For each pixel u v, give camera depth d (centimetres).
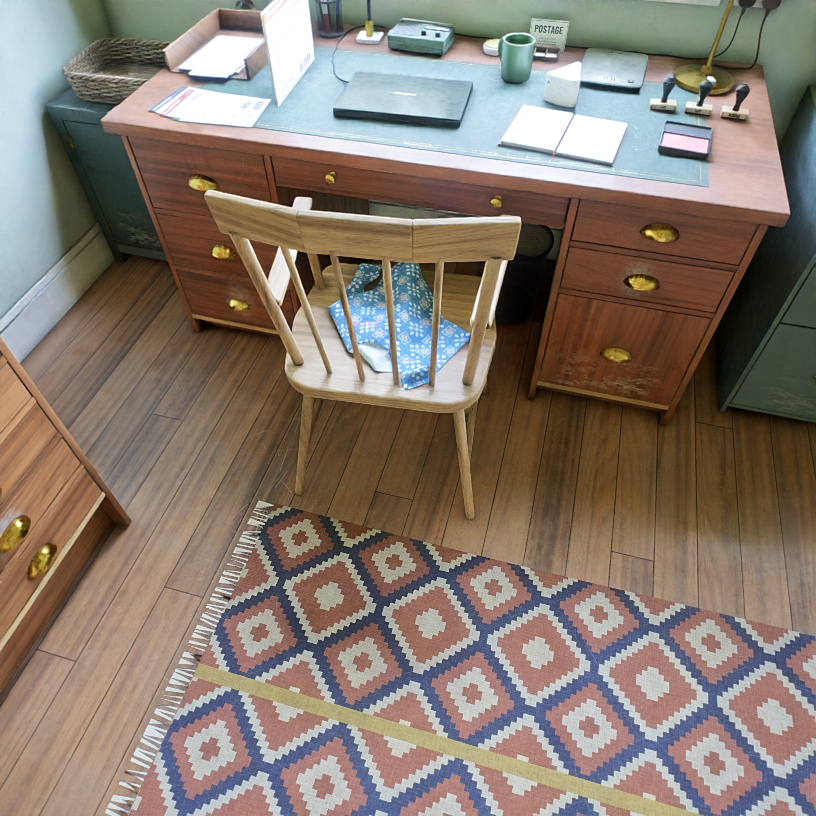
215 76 167.3
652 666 143.8
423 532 166.6
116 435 188.3
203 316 208.5
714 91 160.4
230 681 142.7
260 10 200.6
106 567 161.2
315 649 147.0
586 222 144.7
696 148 141.5
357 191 155.2
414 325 147.7
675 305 155.2
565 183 136.0
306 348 146.1
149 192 173.8
